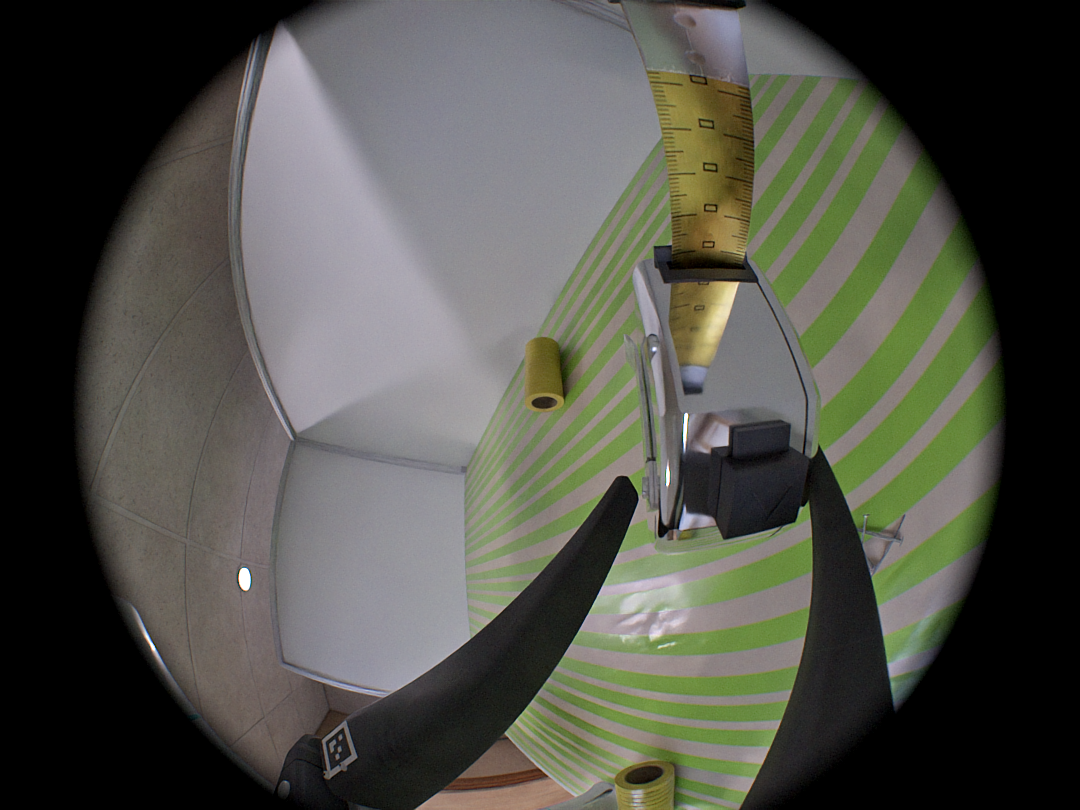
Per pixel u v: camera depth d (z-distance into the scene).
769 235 0.175
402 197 0.414
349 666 0.593
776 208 0.155
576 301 0.591
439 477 1.409
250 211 0.237
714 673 0.137
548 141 0.357
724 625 0.162
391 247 0.509
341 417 1.005
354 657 0.643
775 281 0.180
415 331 0.728
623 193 0.455
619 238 0.459
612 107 0.276
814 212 0.108
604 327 0.473
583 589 0.061
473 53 0.139
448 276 0.607
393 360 0.803
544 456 0.608
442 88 0.209
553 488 0.545
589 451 0.456
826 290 0.123
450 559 1.183
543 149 0.373
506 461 0.844
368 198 0.389
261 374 0.679
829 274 0.116
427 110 0.250
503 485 0.834
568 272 0.635
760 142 0.129
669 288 0.051
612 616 0.308
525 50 0.146
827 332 0.130
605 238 0.508
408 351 0.784
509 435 0.858
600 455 0.426
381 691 0.574
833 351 0.125
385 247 0.505
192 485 0.381
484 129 0.319
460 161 0.375
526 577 0.577
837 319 0.117
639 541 0.311
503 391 0.986
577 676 0.316
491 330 0.764
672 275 0.052
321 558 0.868
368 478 1.220
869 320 0.082
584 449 0.471
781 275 0.172
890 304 0.054
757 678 0.090
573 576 0.060
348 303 0.602
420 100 0.222
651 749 0.112
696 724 0.102
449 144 0.336
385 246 0.503
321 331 0.649
